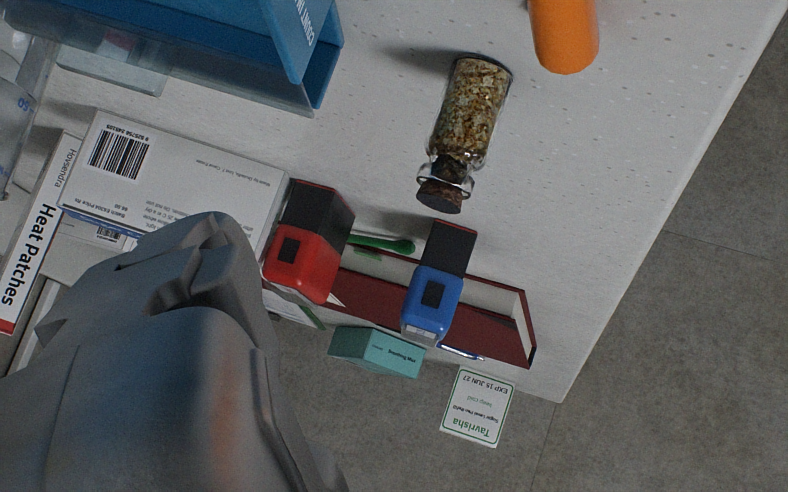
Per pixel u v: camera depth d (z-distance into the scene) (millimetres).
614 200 393
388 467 1311
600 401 1295
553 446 1289
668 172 344
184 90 444
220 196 519
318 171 505
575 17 230
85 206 518
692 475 1257
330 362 1357
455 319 682
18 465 75
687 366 1291
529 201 433
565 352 806
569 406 1299
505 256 549
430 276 507
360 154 449
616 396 1294
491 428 1136
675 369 1292
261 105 427
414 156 425
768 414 1263
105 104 517
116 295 127
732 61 254
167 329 94
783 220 1321
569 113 323
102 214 517
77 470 72
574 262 510
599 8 251
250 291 141
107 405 81
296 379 1358
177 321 95
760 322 1292
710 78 267
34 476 73
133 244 781
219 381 83
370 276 647
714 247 1325
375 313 792
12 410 86
